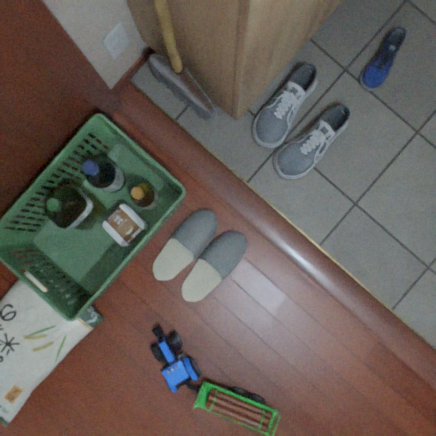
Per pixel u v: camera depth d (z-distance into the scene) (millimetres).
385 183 1460
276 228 1451
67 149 1217
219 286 1449
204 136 1466
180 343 1399
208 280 1435
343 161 1462
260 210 1453
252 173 1462
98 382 1440
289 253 1449
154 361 1442
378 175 1461
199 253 1419
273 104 1398
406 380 1438
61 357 1391
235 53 868
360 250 1453
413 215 1456
